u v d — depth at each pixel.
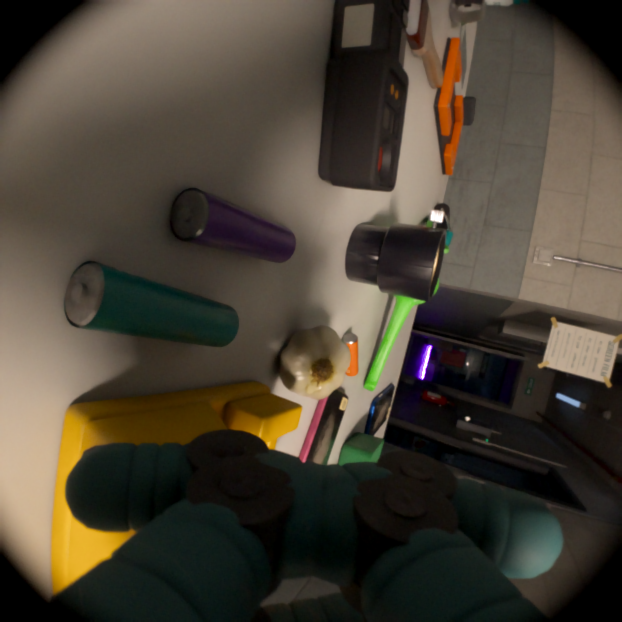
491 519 0.055
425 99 0.405
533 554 0.051
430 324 5.348
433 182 0.571
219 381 0.168
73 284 0.090
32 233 0.080
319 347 0.205
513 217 1.580
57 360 0.094
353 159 0.191
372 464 0.066
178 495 0.056
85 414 0.095
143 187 0.107
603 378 1.358
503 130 1.628
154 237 0.116
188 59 0.107
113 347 0.111
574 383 4.694
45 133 0.076
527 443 3.920
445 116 0.465
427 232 0.255
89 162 0.089
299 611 0.067
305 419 0.286
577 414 4.251
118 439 0.087
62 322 0.093
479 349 5.788
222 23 0.115
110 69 0.086
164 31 0.096
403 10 0.179
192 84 0.112
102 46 0.081
